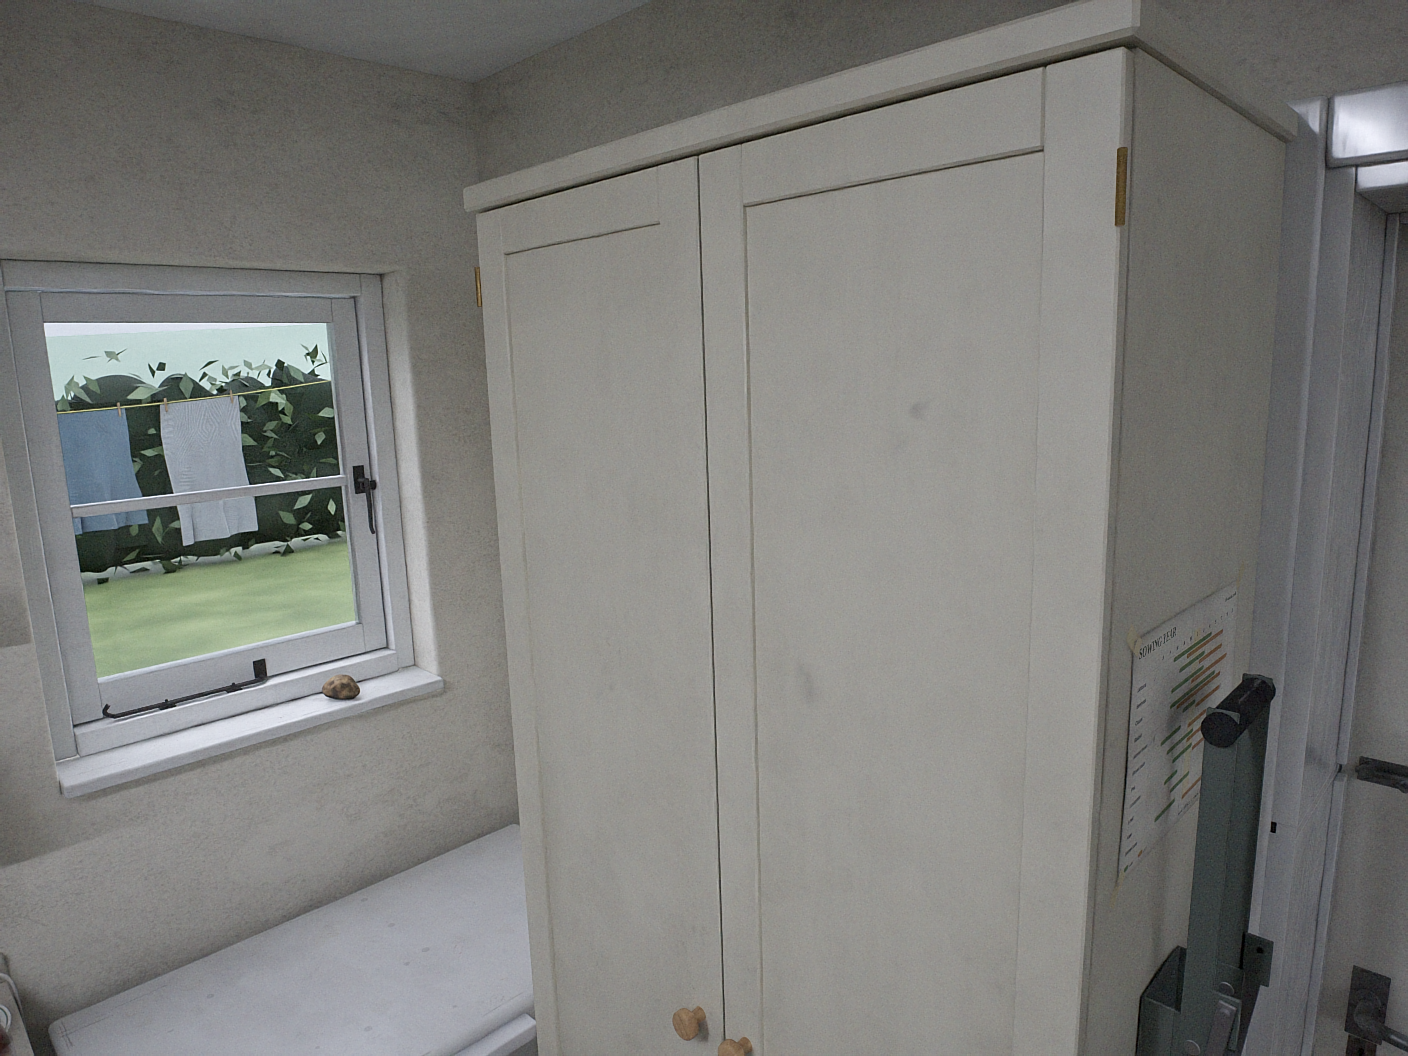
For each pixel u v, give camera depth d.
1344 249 0.869
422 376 1.857
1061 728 0.679
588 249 0.998
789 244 0.802
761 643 0.899
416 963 1.534
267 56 1.579
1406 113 0.805
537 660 1.194
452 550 1.947
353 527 1.918
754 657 0.904
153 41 1.452
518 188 1.044
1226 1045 0.750
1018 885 0.732
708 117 0.823
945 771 0.766
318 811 1.790
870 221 0.740
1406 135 0.807
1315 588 0.929
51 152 1.372
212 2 1.405
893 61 0.684
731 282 0.848
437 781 1.977
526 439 1.137
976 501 0.709
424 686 1.897
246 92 1.562
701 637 0.950
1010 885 0.737
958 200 0.683
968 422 0.704
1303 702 0.952
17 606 1.402
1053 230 0.629
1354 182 0.855
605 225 0.962
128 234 1.458
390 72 1.739
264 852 1.721
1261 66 0.895
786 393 0.829
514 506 1.167
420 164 1.805
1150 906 0.802
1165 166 0.644
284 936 1.617
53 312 1.500
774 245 0.814
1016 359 0.669
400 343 1.853
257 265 1.650
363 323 1.861
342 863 1.837
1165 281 0.665
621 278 0.967
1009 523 0.692
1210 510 0.805
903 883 0.816
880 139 0.715
